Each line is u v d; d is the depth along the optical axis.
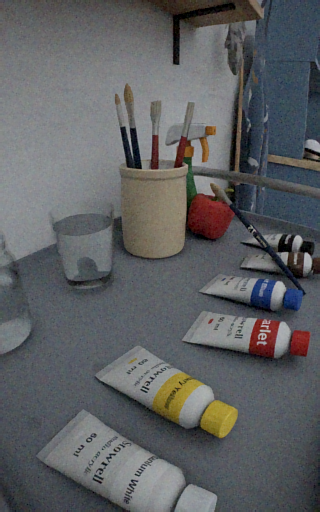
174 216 0.394
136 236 0.405
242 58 0.632
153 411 0.199
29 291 0.340
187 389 0.182
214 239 0.482
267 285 0.300
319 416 0.182
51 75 0.343
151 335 0.276
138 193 0.374
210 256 0.426
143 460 0.138
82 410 0.195
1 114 0.307
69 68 0.361
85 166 0.456
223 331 0.257
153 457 0.142
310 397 0.199
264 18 0.866
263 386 0.216
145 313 0.307
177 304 0.322
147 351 0.249
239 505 0.132
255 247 0.455
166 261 0.412
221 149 0.855
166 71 0.538
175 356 0.251
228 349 0.251
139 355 0.242
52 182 0.412
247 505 0.132
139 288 0.350
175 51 0.530
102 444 0.156
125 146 0.393
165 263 0.407
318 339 0.260
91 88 0.409
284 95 0.964
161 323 0.292
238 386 0.218
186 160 0.503
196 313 0.307
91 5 0.343
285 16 0.824
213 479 0.148
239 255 0.429
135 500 0.118
